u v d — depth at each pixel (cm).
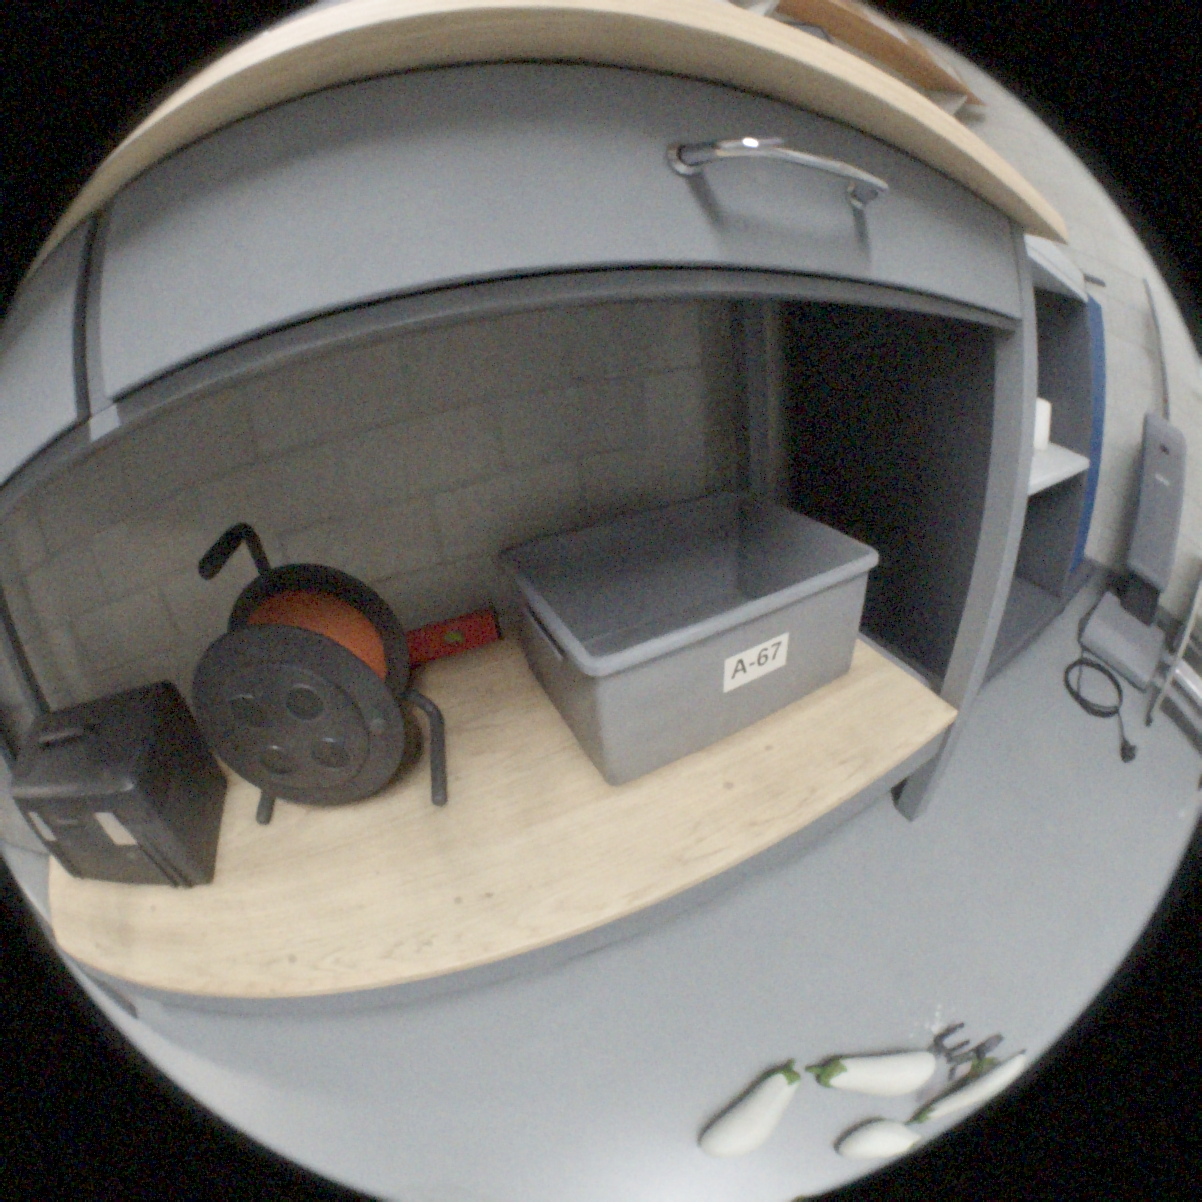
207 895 42.5
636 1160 30.2
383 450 77.0
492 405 81.0
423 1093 39.8
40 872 46.1
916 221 25.7
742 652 57.3
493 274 19.7
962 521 66.6
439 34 10.3
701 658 54.8
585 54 14.8
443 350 74.2
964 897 55.1
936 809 71.4
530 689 75.0
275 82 9.1
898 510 78.7
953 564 70.3
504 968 43.8
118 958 27.2
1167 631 80.5
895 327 66.2
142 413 16.4
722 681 57.8
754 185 21.4
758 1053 43.6
